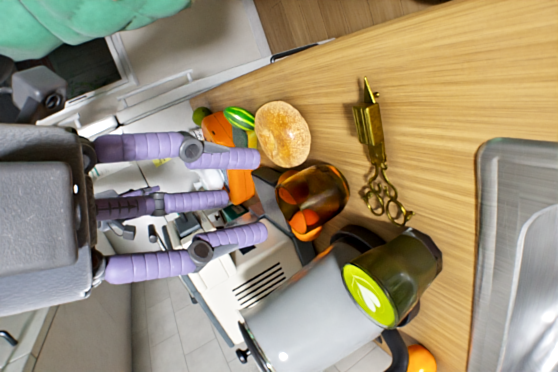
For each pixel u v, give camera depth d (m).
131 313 0.900
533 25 0.128
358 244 0.383
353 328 0.323
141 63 1.749
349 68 0.281
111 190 0.566
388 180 0.292
